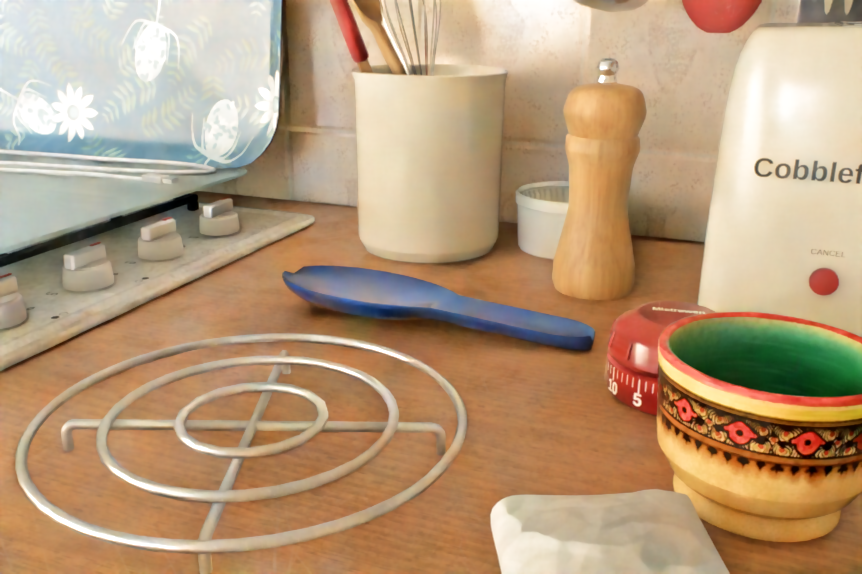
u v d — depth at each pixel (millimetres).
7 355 484
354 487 367
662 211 745
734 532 336
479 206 675
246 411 435
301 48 830
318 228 784
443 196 658
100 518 344
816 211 451
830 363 367
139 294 585
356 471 380
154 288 597
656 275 655
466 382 469
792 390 381
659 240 751
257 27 802
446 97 633
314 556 322
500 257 698
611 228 589
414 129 641
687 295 610
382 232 680
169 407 438
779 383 384
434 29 774
